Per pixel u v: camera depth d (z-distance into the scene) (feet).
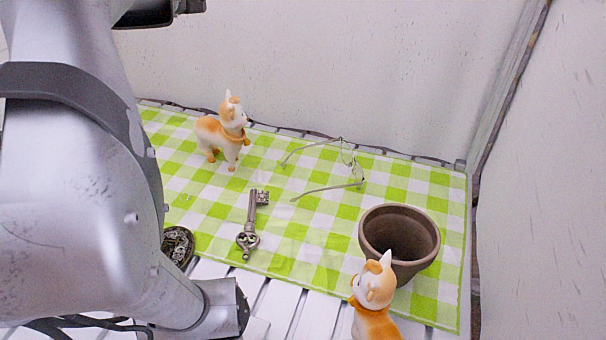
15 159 0.385
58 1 0.469
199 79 3.066
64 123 0.401
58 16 0.456
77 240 0.380
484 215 2.233
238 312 1.474
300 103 2.892
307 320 1.900
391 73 2.527
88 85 0.421
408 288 2.034
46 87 0.387
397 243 2.116
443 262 2.156
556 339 1.162
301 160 2.768
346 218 2.378
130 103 0.477
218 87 3.029
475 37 2.244
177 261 2.084
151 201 0.489
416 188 2.579
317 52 2.616
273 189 2.551
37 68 0.407
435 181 2.631
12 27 0.439
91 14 0.498
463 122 2.567
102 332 1.851
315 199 2.491
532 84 1.934
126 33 2.969
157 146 2.857
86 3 0.503
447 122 2.619
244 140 2.542
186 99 3.196
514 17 2.103
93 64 0.447
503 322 1.560
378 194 2.533
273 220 2.357
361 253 2.191
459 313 1.936
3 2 0.472
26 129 0.396
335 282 2.053
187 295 1.037
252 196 2.414
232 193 2.518
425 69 2.427
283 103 2.920
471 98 2.454
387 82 2.570
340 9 2.391
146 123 3.063
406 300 1.984
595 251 1.043
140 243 0.444
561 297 1.168
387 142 2.867
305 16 2.474
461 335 1.857
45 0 0.464
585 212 1.129
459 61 2.347
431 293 2.015
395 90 2.598
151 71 3.151
